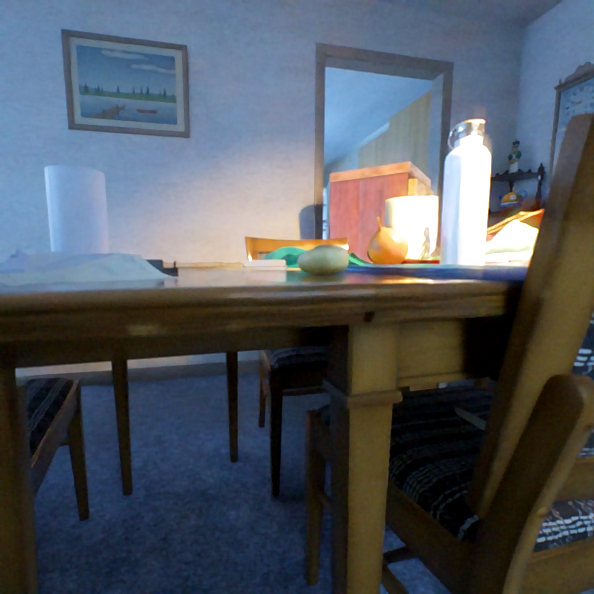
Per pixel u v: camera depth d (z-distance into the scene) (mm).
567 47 2229
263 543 942
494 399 336
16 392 354
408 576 843
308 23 2164
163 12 1975
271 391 1074
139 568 867
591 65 2029
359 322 277
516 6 2294
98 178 824
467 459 527
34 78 1875
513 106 2569
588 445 346
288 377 1085
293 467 1284
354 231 1765
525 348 297
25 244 1963
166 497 1124
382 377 332
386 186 1655
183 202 2128
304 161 2266
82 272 398
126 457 1112
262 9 2093
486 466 357
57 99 1911
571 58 2208
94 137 1975
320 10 2171
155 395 1965
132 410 1771
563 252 261
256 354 2355
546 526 418
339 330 338
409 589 810
